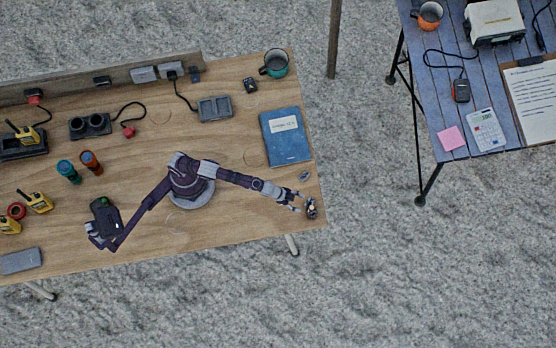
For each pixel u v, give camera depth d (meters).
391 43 3.690
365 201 3.467
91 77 2.757
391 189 3.479
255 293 3.364
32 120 2.839
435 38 2.878
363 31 3.714
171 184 2.616
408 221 3.433
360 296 3.343
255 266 3.399
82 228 2.712
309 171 2.743
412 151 3.528
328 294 3.351
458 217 3.430
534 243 3.384
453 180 3.481
